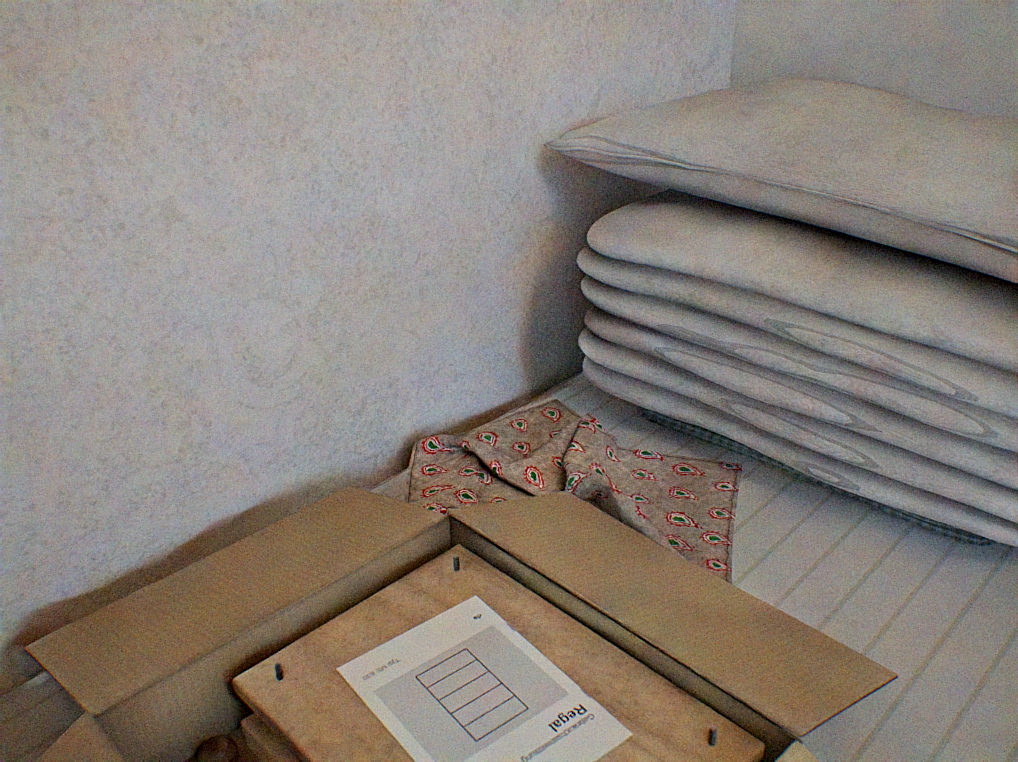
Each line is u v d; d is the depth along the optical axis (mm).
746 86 1323
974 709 883
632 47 1429
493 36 1215
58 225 886
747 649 838
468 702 784
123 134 904
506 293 1392
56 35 833
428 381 1327
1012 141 990
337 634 860
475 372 1396
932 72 1425
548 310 1479
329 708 784
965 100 1407
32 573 976
